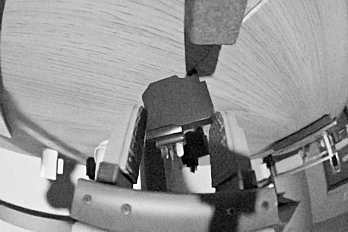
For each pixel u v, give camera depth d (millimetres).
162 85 126
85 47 85
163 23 82
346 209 966
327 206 1455
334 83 168
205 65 122
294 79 151
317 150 2102
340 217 964
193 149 233
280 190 1147
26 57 70
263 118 257
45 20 54
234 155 74
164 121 110
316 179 1944
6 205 167
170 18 80
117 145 72
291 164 748
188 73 131
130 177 79
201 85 114
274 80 150
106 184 53
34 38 61
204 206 51
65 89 116
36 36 60
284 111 245
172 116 110
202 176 711
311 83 163
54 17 56
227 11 53
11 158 262
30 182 282
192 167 231
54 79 101
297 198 1390
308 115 308
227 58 116
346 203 1038
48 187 319
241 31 92
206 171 742
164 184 168
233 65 125
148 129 111
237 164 70
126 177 76
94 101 142
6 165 236
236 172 68
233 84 151
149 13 75
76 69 100
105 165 63
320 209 1579
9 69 68
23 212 193
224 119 90
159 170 175
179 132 106
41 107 129
